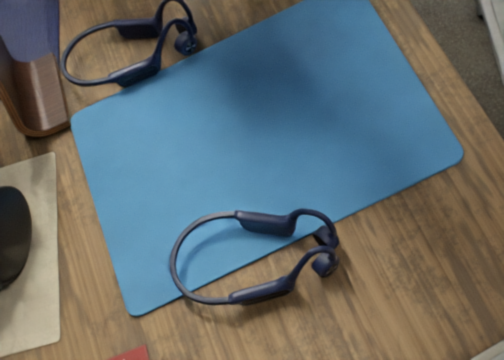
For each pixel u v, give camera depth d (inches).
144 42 41.30
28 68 41.59
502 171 32.92
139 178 37.25
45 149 39.69
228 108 37.81
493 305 30.48
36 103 40.37
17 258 35.74
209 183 36.14
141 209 36.43
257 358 31.90
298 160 35.50
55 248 36.75
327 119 36.11
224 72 38.87
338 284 32.47
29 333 35.03
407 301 31.41
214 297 33.62
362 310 31.71
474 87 78.07
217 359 32.31
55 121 39.61
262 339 32.22
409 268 32.02
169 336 33.32
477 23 81.43
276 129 36.56
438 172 33.58
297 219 32.90
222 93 38.31
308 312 32.25
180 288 33.17
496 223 31.96
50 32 43.27
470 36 80.92
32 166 39.34
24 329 35.18
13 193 35.65
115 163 38.01
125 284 34.84
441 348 30.23
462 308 30.73
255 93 37.81
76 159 38.90
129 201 36.80
